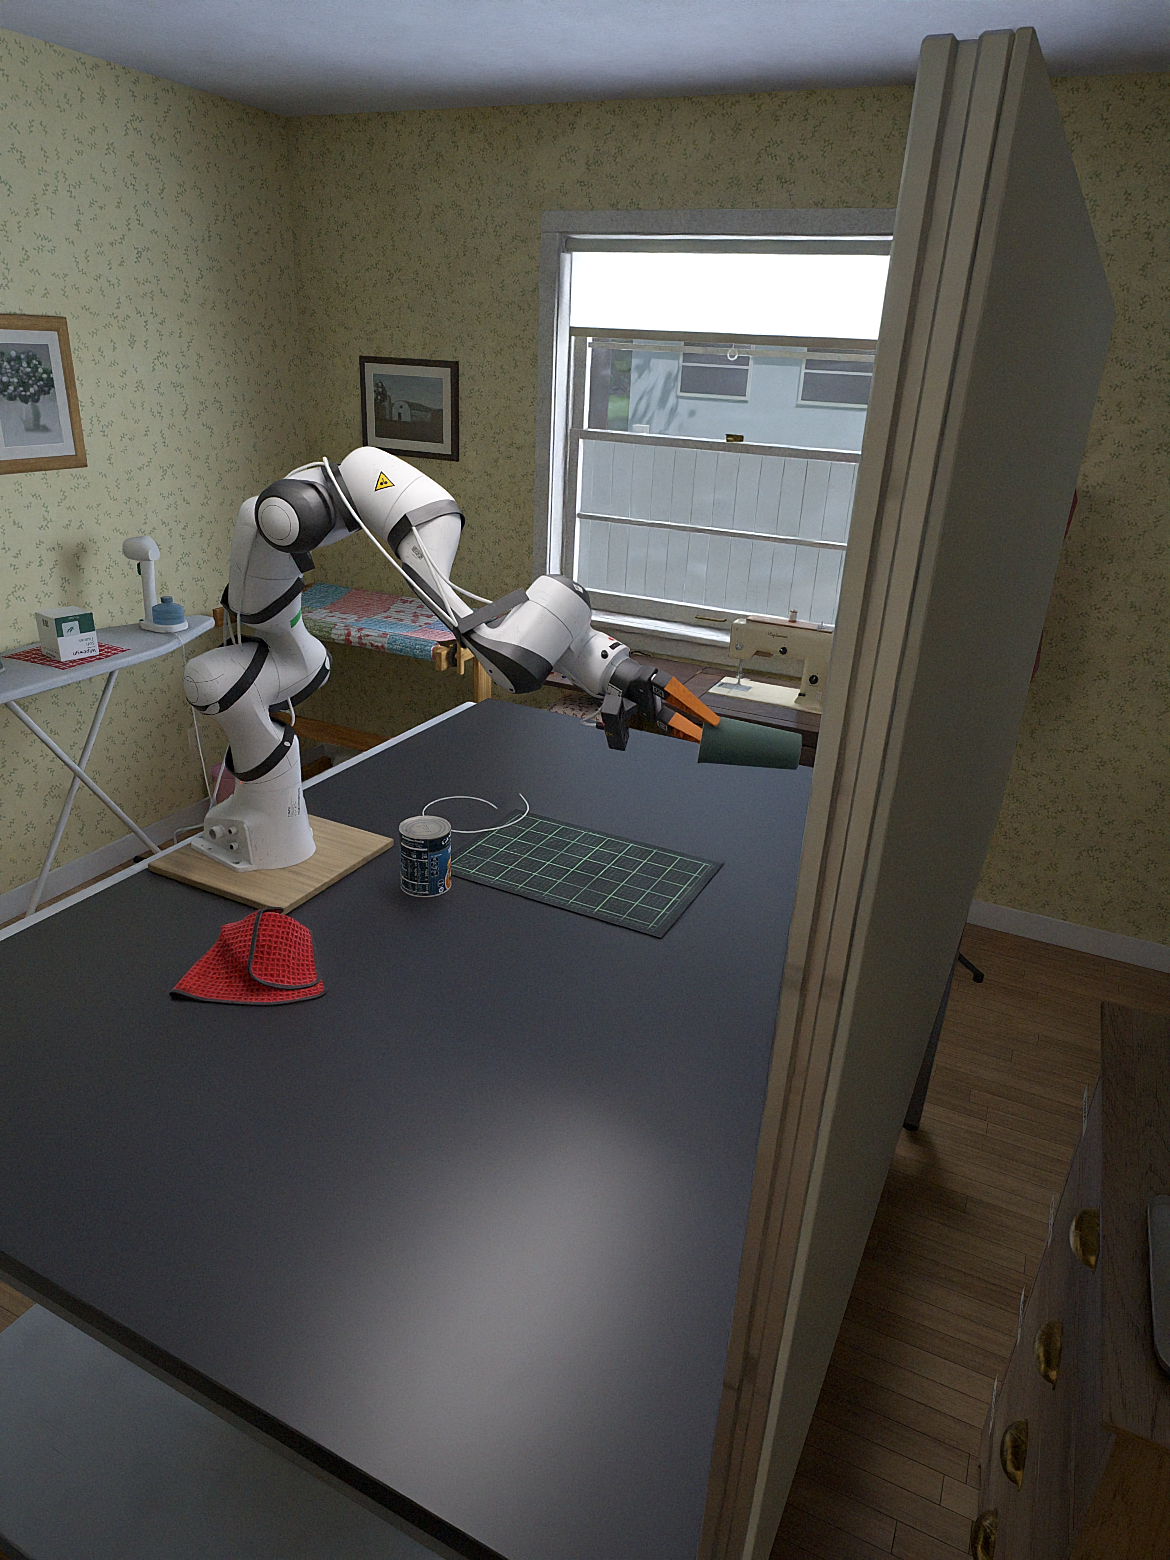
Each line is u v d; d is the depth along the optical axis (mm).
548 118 3149
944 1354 1942
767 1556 780
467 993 1470
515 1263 1042
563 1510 823
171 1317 967
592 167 3143
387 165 3426
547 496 3575
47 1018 1372
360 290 3631
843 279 2997
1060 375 811
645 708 1484
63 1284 994
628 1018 1433
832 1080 498
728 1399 611
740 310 3151
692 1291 1021
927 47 340
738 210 2991
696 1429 890
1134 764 3063
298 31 2521
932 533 391
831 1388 1866
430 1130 1212
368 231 3539
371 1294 1000
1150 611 2904
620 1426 889
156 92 3058
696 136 2986
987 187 347
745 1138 1224
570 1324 980
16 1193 1095
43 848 3263
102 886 1706
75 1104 1224
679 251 3137
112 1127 1192
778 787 2228
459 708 2617
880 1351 1941
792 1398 662
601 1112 1254
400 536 1403
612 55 2589
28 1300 1956
